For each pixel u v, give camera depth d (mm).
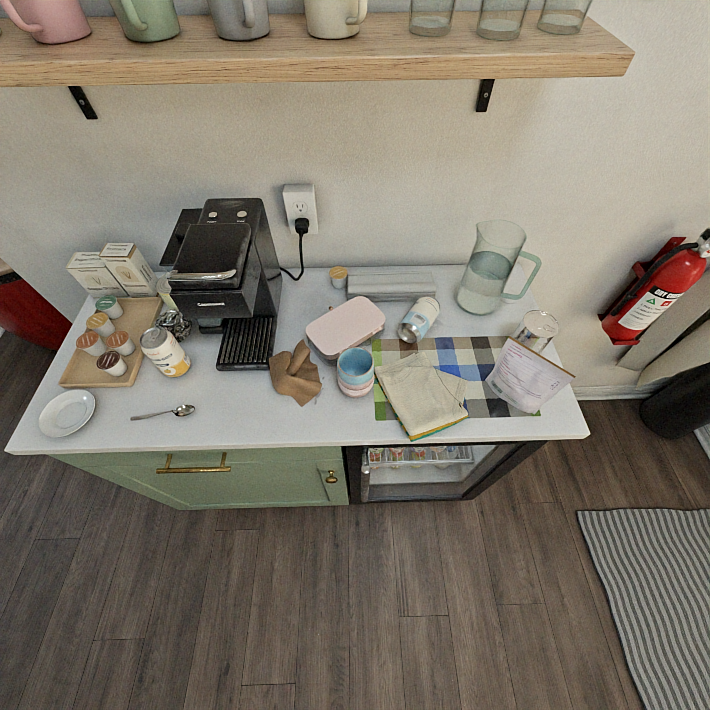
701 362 1161
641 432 1668
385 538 1424
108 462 869
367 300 881
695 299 1106
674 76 657
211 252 635
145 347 717
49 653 1230
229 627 1267
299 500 1347
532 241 967
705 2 573
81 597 1319
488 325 898
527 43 481
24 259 970
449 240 956
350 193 834
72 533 1440
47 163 757
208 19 550
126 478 994
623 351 1451
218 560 1384
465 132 728
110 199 830
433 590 1326
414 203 861
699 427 1540
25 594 1325
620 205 881
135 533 1439
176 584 1340
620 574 1346
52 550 1406
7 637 1255
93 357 846
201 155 752
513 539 1419
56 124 695
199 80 474
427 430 718
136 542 1420
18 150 733
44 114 680
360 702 1156
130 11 436
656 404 1618
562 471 1568
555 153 769
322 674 1195
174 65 459
